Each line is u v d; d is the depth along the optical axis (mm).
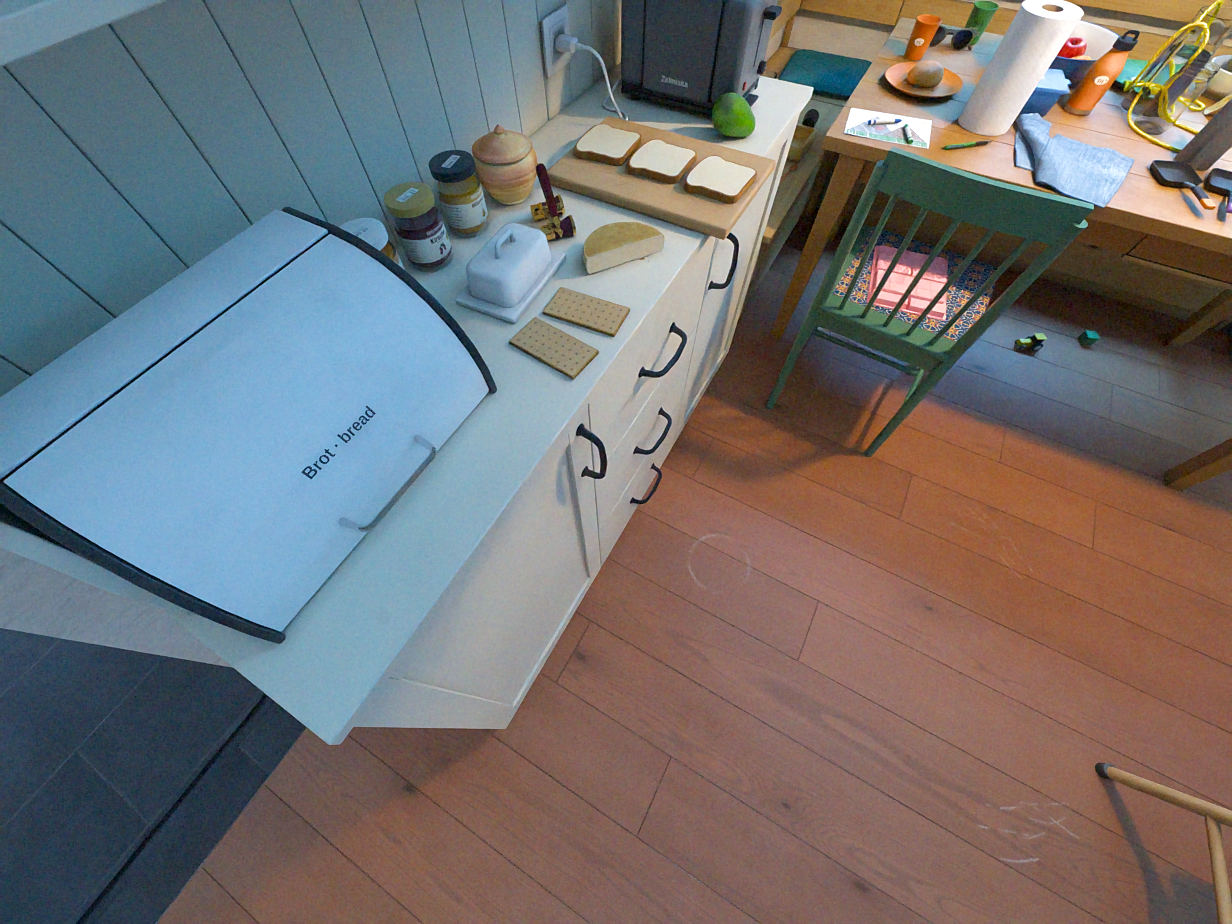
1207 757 1166
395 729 1234
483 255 686
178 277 482
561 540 899
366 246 510
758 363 1821
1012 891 1051
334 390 470
